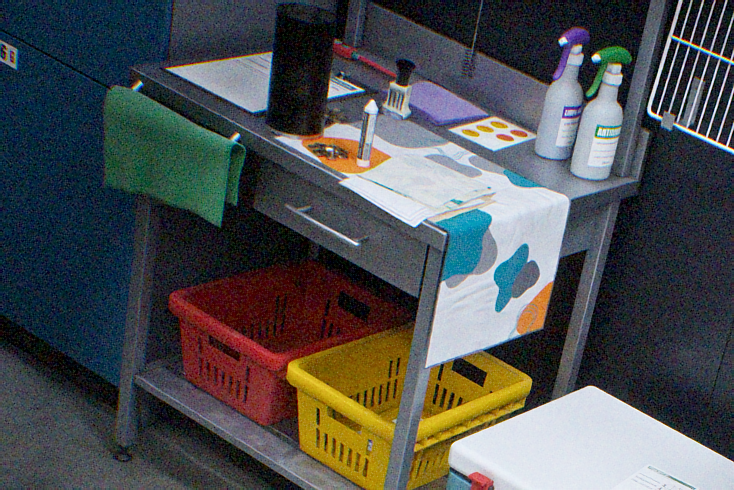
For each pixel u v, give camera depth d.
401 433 3.108
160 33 3.287
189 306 3.419
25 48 3.518
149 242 3.366
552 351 3.549
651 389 3.431
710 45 3.142
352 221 3.031
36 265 3.697
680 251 3.300
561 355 3.538
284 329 3.728
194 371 3.501
